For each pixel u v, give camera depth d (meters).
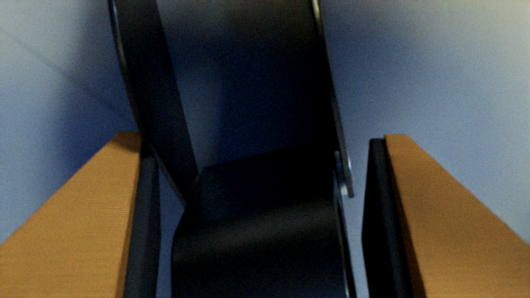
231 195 0.131
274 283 0.112
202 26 0.146
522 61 0.149
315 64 0.149
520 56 0.148
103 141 0.154
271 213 0.119
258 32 0.146
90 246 0.107
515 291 0.102
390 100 0.151
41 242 0.108
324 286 0.111
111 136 0.153
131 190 0.118
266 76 0.149
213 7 0.145
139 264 0.111
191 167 0.149
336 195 0.120
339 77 0.150
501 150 0.155
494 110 0.152
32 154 0.154
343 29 0.146
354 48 0.148
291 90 0.150
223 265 0.114
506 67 0.149
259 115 0.152
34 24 0.146
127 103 0.151
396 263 0.112
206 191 0.137
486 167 0.156
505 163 0.156
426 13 0.146
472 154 0.155
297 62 0.149
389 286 0.114
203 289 0.113
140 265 0.111
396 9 0.145
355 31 0.147
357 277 0.164
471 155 0.155
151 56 0.133
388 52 0.148
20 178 0.156
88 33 0.146
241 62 0.148
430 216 0.114
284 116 0.152
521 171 0.157
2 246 0.107
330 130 0.153
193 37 0.147
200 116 0.152
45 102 0.151
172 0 0.144
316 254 0.112
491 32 0.147
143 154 0.127
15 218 0.159
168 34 0.146
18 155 0.154
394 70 0.149
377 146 0.130
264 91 0.150
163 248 0.162
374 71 0.149
